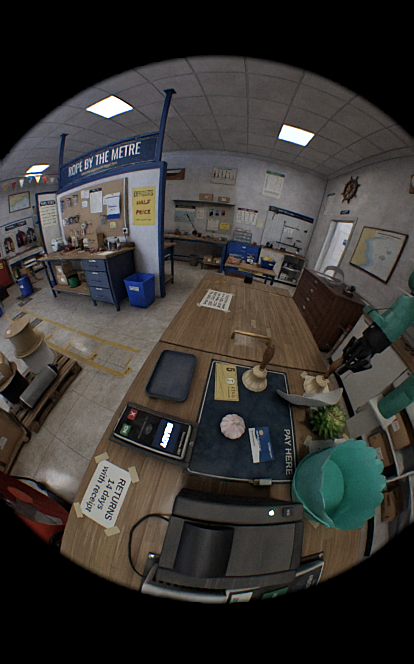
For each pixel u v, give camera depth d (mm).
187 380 419
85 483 165
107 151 1099
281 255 3654
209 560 59
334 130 780
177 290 2874
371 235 1457
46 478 424
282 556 61
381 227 1249
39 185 1990
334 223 2542
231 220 3688
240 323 685
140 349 1620
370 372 1080
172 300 2551
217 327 640
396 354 824
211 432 320
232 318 708
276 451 292
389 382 834
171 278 2951
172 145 2222
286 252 3741
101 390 1150
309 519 155
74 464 618
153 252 2095
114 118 822
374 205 1275
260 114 984
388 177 807
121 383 1256
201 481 231
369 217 1443
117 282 1942
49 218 1527
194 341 556
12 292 2144
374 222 1363
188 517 112
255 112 958
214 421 343
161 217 1756
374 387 984
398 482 431
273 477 244
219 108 958
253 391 424
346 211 1985
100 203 1604
